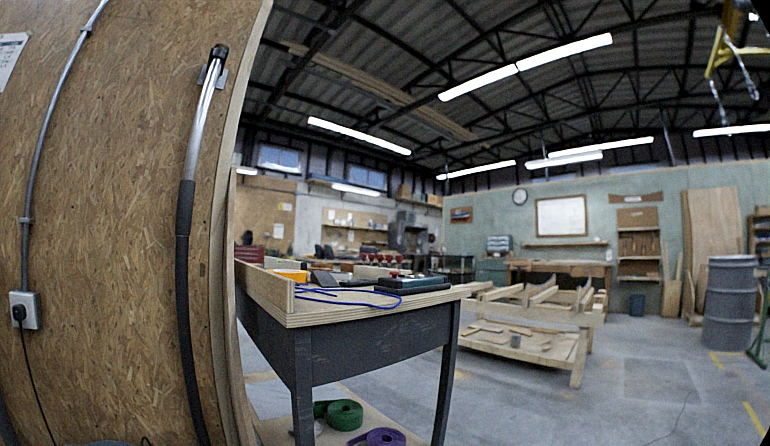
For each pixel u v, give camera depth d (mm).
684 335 1355
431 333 592
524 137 6060
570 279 3503
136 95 459
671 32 1384
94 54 352
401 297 528
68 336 330
